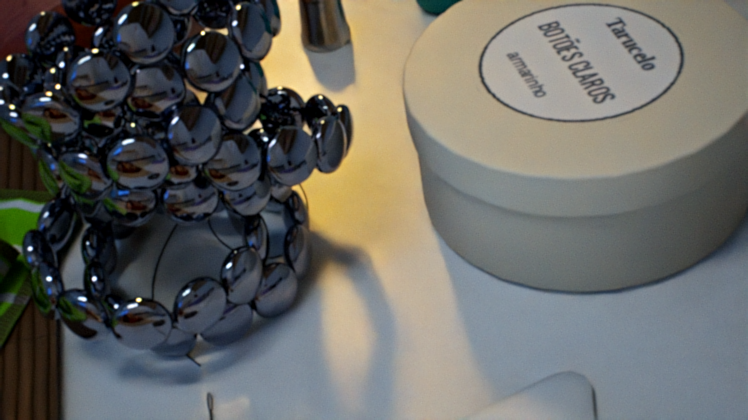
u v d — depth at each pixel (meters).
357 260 0.428
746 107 0.389
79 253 0.446
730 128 0.384
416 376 0.391
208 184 0.396
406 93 0.413
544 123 0.393
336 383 0.393
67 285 0.436
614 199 0.380
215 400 0.394
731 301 0.397
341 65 0.503
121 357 0.410
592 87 0.402
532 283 0.407
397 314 0.409
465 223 0.409
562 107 0.397
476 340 0.398
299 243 0.416
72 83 0.365
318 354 0.402
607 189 0.378
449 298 0.412
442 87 0.412
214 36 0.377
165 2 0.372
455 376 0.389
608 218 0.387
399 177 0.454
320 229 0.441
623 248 0.394
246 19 0.384
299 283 0.424
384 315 0.410
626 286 0.403
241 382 0.397
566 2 0.435
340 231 0.439
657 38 0.416
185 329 0.386
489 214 0.399
